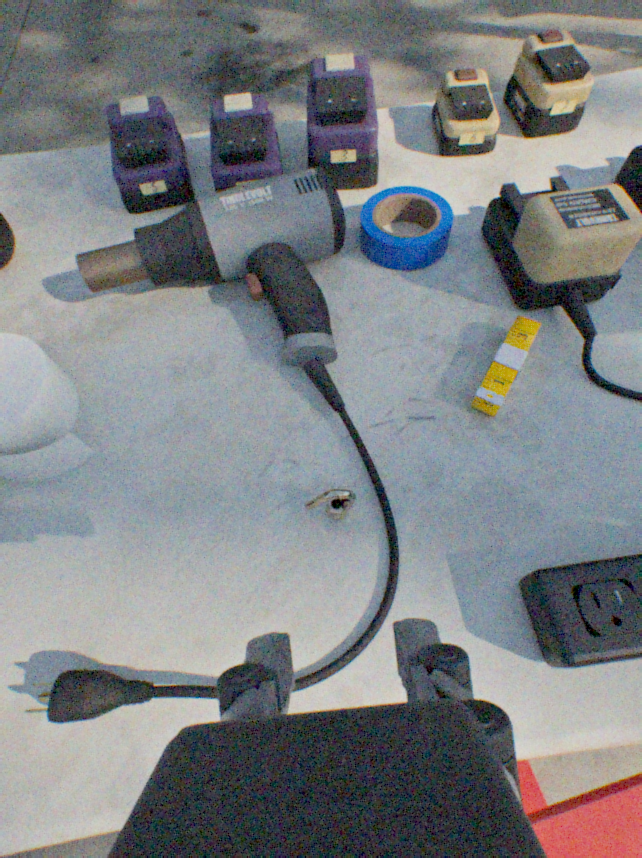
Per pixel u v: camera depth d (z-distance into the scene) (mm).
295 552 317
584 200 359
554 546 310
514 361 358
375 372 387
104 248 401
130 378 397
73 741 270
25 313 442
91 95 2116
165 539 326
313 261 456
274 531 325
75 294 451
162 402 383
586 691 269
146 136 479
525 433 352
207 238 389
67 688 259
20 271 471
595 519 317
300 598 302
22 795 260
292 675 141
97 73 2211
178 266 404
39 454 319
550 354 387
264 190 398
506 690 271
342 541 319
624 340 390
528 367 381
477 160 523
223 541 323
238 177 468
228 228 389
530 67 517
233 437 364
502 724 89
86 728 273
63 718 255
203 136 576
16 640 298
